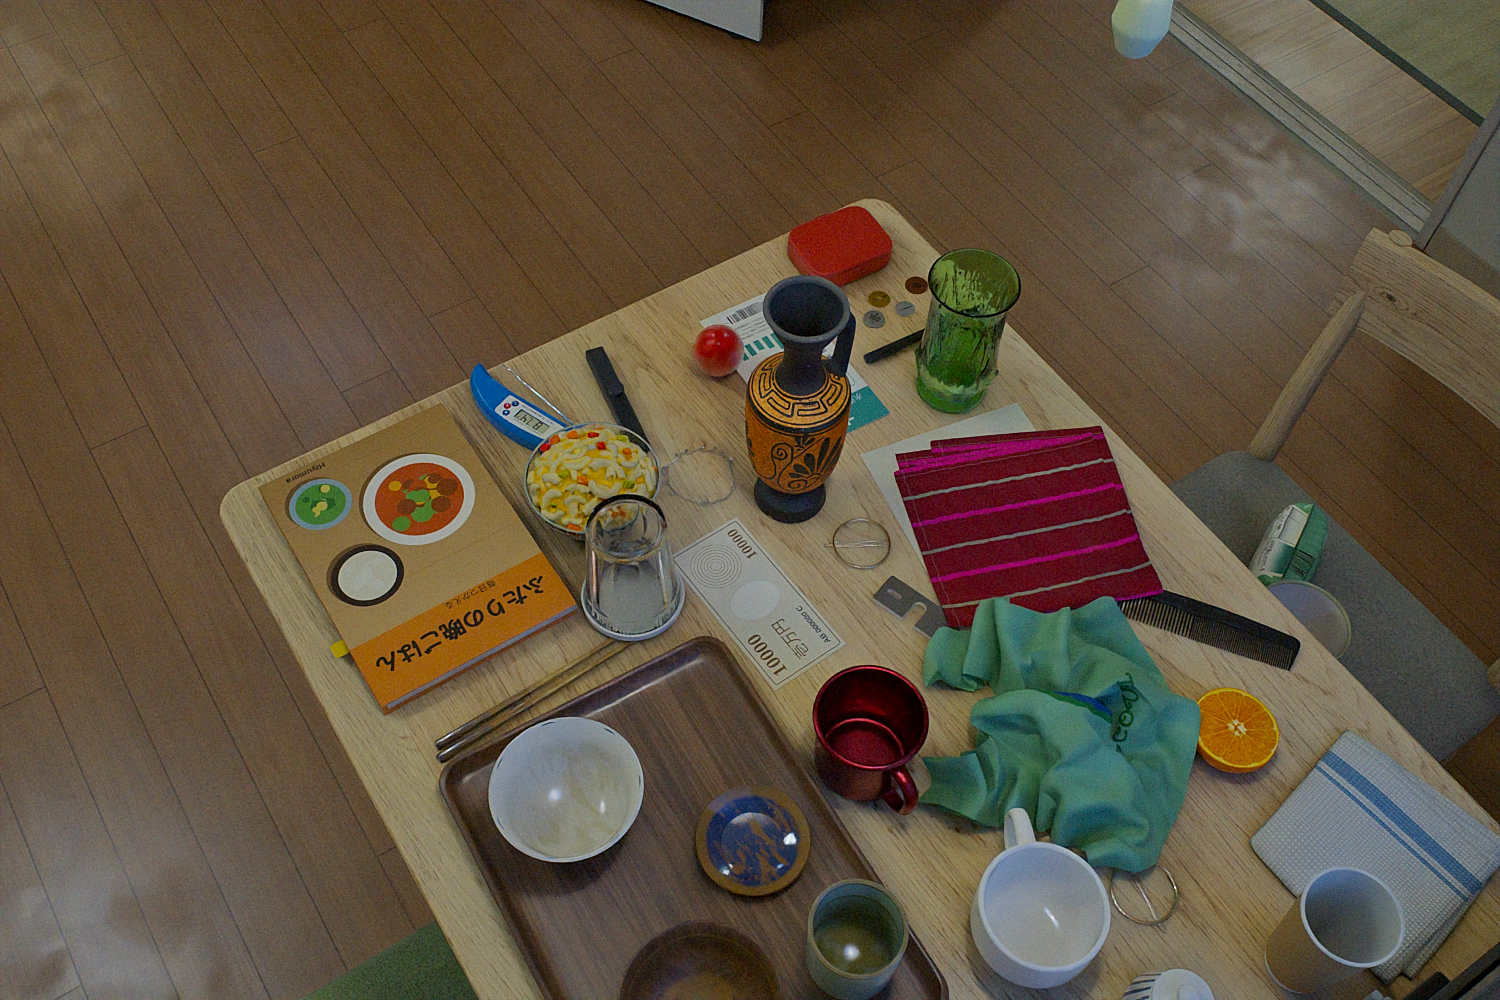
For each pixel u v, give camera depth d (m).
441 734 1.172
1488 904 1.119
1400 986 1.081
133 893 1.794
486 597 1.228
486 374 1.362
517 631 1.210
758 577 1.265
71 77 2.643
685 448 1.343
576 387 1.380
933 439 1.358
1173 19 2.835
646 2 2.818
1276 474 1.668
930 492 1.318
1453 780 1.177
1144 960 1.086
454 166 2.542
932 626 1.236
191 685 1.957
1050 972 1.006
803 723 1.188
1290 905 1.113
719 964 1.046
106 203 2.465
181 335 2.305
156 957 1.751
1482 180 2.342
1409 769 1.181
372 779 1.149
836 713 1.174
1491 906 1.118
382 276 2.390
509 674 1.205
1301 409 1.610
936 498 1.315
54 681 1.955
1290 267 2.466
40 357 2.271
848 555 1.282
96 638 1.993
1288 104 2.705
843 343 1.172
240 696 1.950
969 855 1.128
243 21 2.748
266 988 1.734
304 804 1.867
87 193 2.477
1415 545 2.149
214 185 2.498
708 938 1.036
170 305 2.340
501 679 1.202
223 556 2.074
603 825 1.109
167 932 1.768
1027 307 2.395
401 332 2.323
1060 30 2.808
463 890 1.100
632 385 1.384
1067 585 1.263
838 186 2.544
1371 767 1.168
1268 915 1.108
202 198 2.479
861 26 2.797
